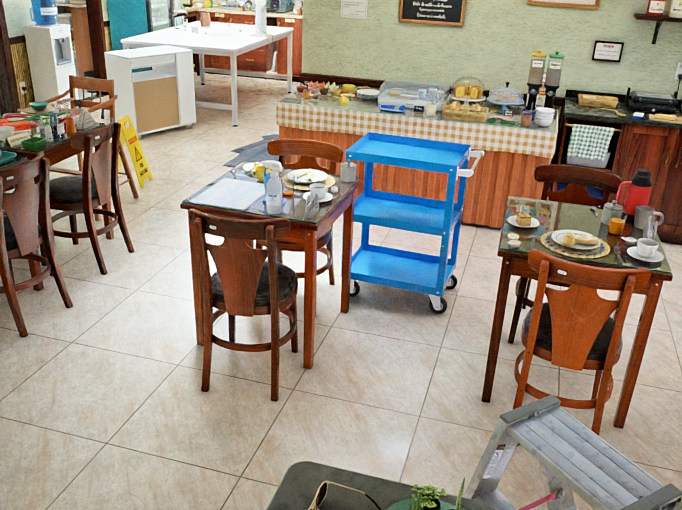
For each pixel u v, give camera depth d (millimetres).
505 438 1872
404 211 3968
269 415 3029
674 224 4830
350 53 5560
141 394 3129
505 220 3133
